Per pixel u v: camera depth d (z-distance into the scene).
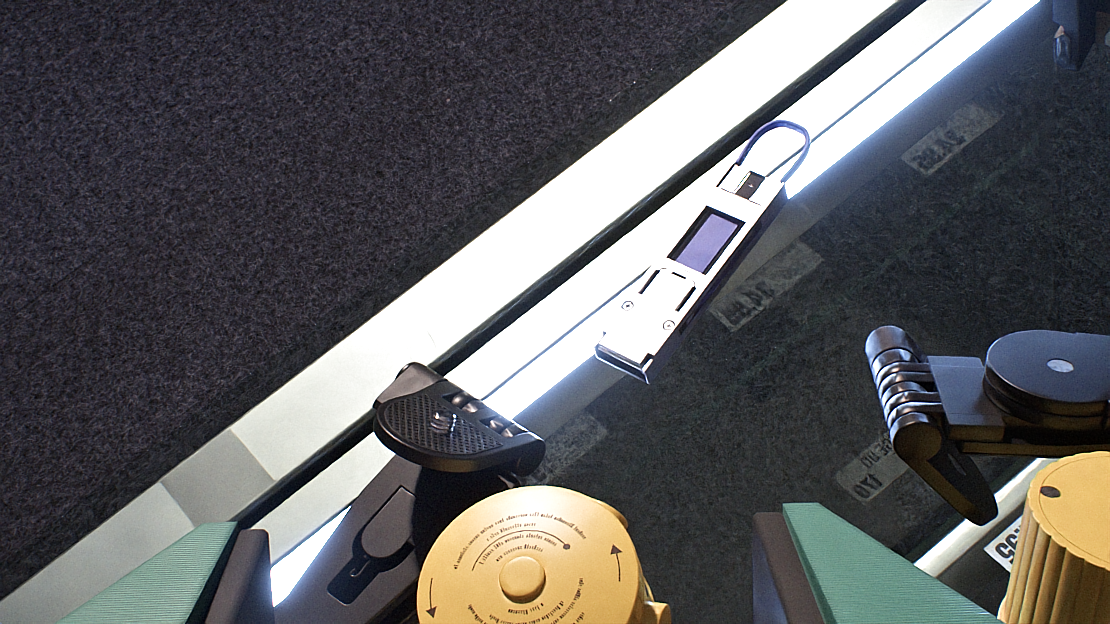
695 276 0.521
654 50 1.899
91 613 0.104
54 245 1.940
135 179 1.966
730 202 0.533
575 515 0.426
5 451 1.802
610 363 0.520
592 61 1.910
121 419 1.791
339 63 1.993
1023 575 0.395
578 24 1.944
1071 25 0.526
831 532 0.114
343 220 1.867
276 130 1.959
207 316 1.838
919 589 0.104
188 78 2.034
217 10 2.085
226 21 2.071
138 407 1.794
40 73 2.094
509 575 0.418
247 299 1.839
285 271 1.848
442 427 0.479
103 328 1.861
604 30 1.931
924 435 0.437
